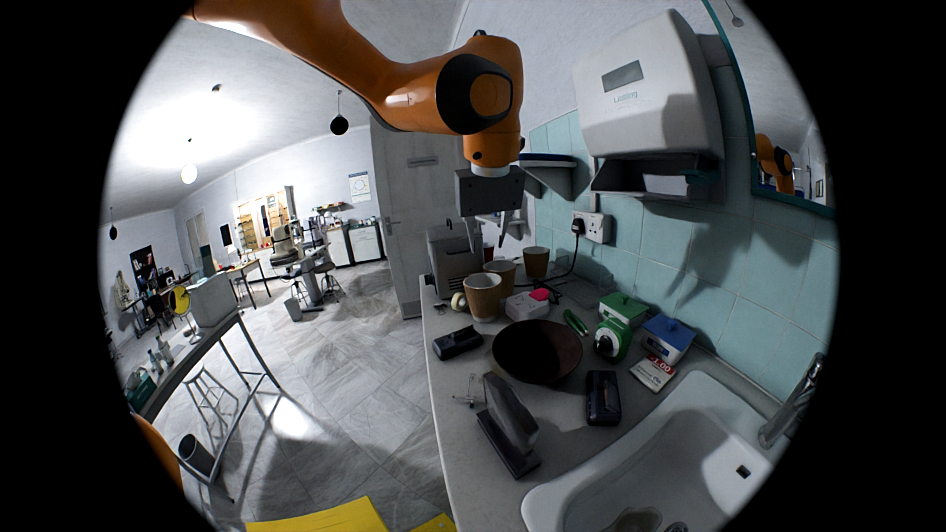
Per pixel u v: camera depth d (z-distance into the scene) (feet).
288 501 1.072
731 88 0.340
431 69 0.506
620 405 0.752
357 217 14.509
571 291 2.136
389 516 1.461
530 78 2.468
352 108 9.561
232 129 5.466
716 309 0.803
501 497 0.511
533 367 1.242
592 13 1.027
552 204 2.769
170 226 7.319
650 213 1.351
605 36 1.083
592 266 2.190
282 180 12.062
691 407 0.555
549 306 1.930
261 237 12.408
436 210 6.433
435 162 6.027
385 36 4.527
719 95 0.456
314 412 3.217
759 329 0.424
